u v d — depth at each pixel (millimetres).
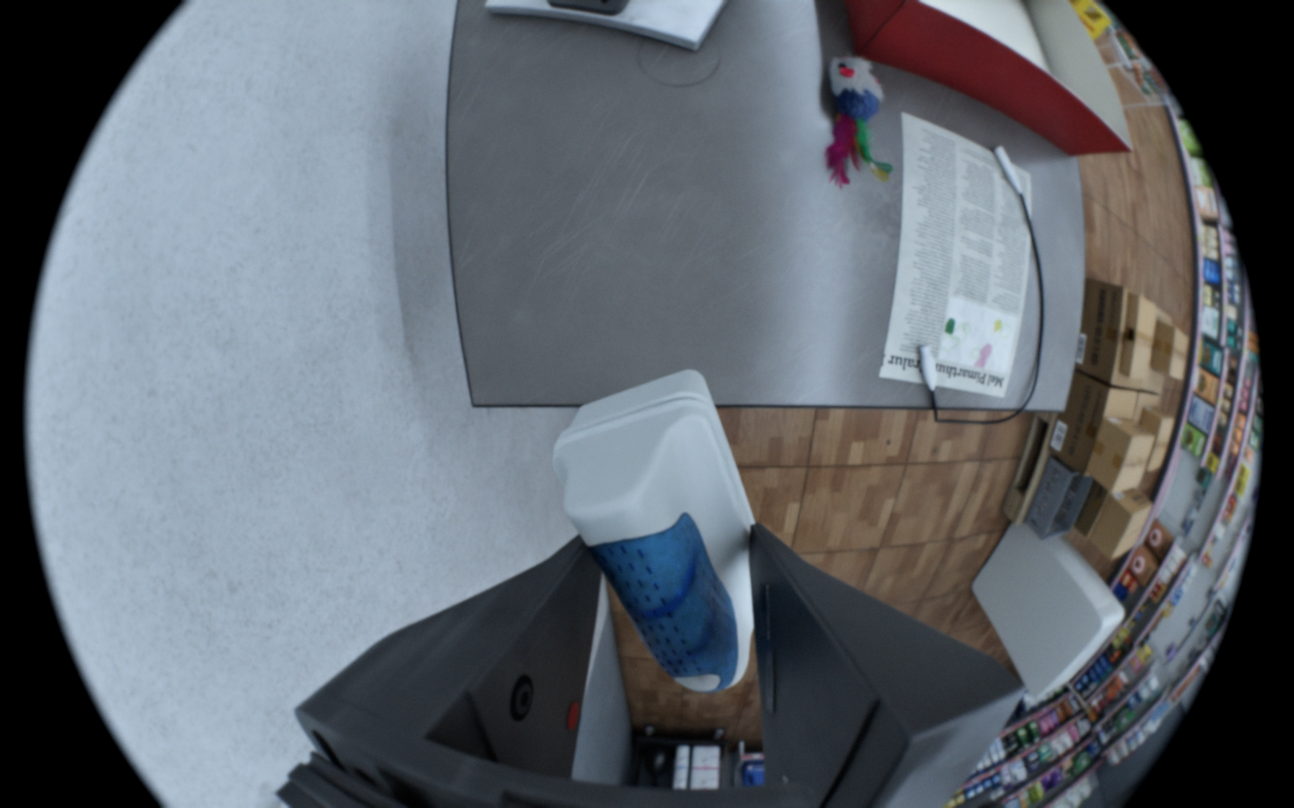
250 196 179
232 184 152
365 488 390
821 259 259
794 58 194
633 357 309
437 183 482
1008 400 270
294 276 264
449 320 572
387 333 428
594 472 79
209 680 109
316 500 308
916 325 263
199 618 127
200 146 94
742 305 282
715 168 243
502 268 292
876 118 203
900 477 1323
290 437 277
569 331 307
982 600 1358
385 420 432
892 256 247
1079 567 844
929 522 1386
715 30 192
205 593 143
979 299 242
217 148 116
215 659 127
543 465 1004
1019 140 167
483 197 269
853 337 278
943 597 1559
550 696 57
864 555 1489
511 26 200
